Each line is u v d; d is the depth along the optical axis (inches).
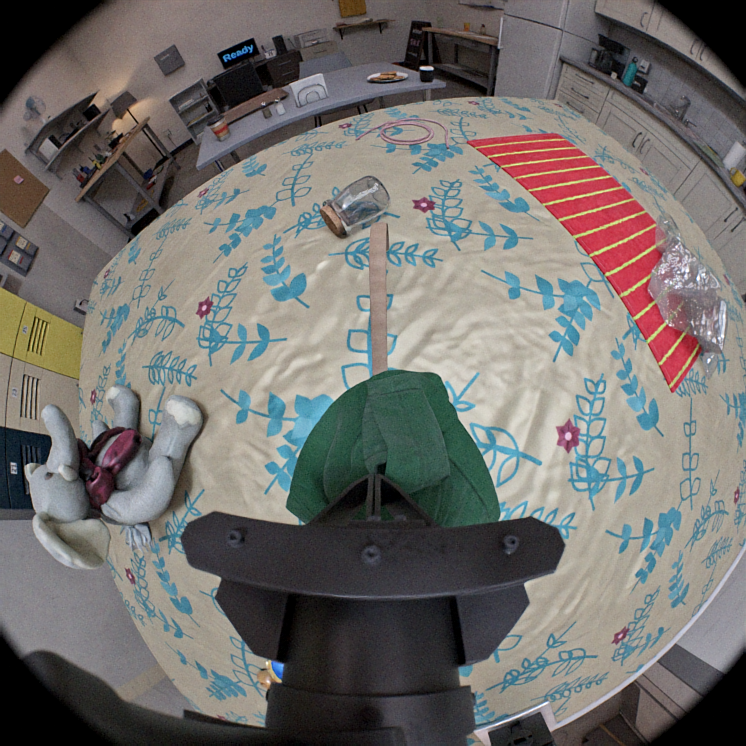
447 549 2.33
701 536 6.04
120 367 13.46
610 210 12.23
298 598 2.58
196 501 10.55
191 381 12.25
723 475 6.62
